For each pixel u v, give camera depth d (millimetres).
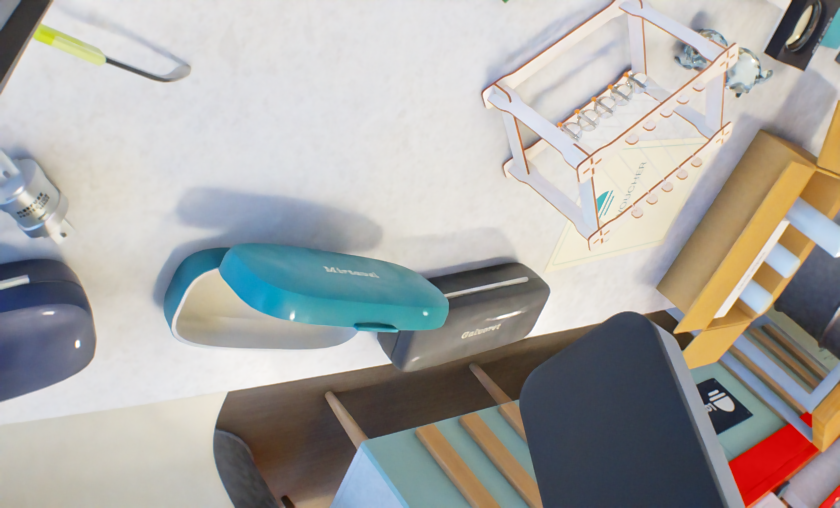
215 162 418
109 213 395
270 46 392
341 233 518
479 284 620
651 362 86
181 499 953
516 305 637
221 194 435
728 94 727
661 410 82
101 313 433
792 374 3099
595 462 85
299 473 2201
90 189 378
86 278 411
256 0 370
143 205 406
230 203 443
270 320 526
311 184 473
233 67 387
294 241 496
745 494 2162
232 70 388
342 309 412
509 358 2538
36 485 827
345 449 2271
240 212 452
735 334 981
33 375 370
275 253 424
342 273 444
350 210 510
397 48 445
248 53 387
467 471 1815
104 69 342
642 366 87
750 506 2170
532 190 624
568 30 525
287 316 390
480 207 595
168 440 982
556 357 98
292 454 2110
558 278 748
